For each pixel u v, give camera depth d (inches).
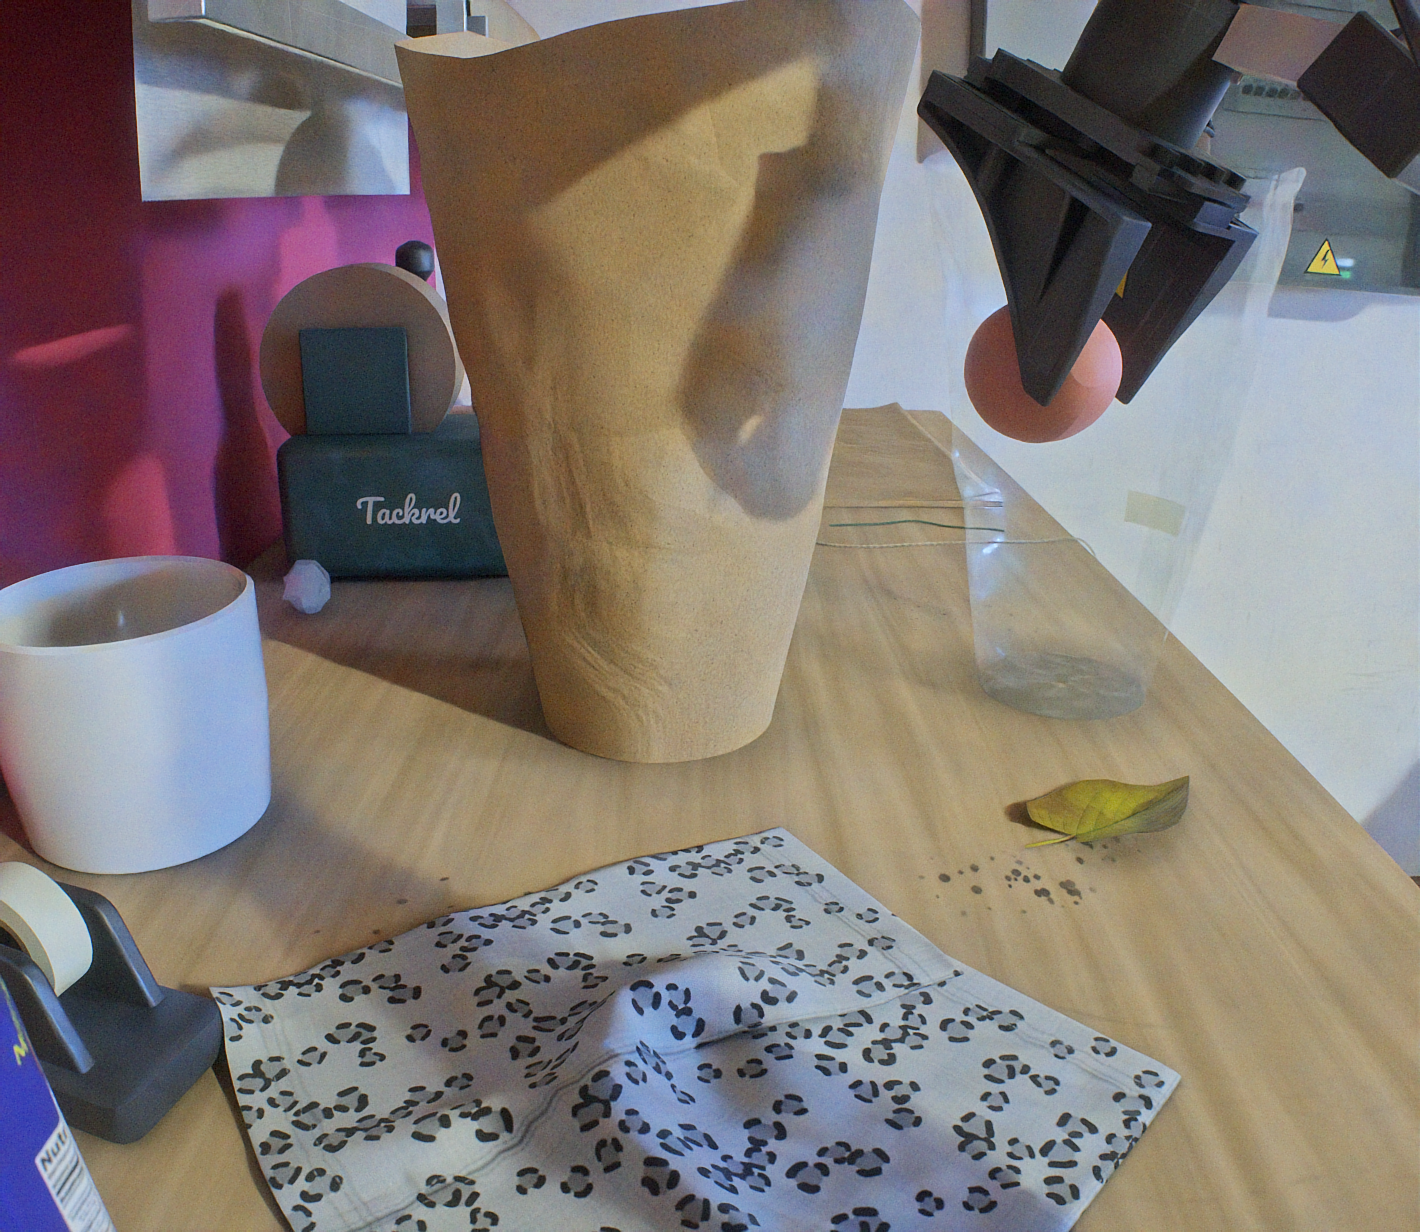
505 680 27.56
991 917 18.52
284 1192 12.51
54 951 13.49
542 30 57.30
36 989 12.96
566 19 57.12
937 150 59.36
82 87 24.28
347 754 23.76
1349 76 12.51
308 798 21.95
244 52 19.86
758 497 21.30
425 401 33.66
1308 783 22.63
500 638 30.13
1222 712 26.00
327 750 23.90
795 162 18.65
